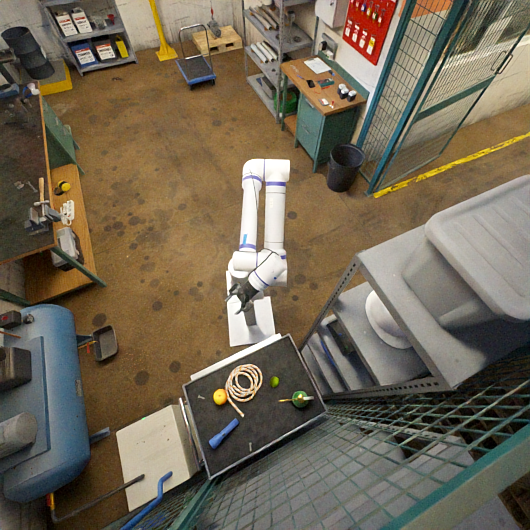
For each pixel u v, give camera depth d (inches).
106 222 126.56
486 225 25.61
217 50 199.77
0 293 89.16
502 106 160.06
